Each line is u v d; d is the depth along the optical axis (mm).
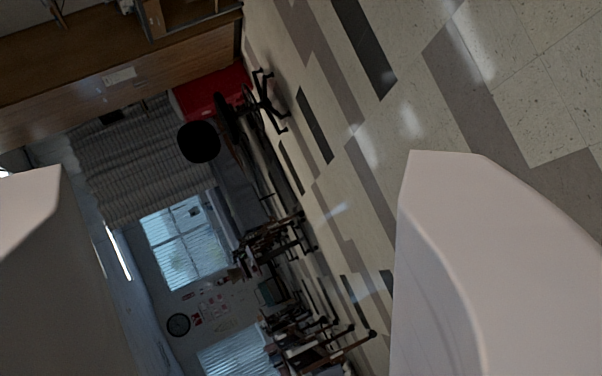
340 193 4356
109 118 6294
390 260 3876
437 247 61
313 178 5000
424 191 76
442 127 2371
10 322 66
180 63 5148
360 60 2883
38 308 72
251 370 12096
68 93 4729
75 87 4681
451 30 2009
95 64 4624
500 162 2074
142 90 5346
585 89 1541
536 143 1833
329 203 4836
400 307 79
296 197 6157
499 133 2001
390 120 2849
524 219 68
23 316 69
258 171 8064
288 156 5618
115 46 4668
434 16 2073
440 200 73
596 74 1485
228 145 6130
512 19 1691
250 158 8268
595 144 1594
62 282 78
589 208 1732
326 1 2978
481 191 76
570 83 1583
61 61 4593
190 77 5567
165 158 7200
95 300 90
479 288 54
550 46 1594
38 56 4577
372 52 2706
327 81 3510
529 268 57
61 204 82
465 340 52
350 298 5739
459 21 1942
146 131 7236
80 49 4628
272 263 11275
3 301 65
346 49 2997
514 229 65
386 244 3805
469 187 77
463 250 60
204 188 7133
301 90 4151
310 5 3226
